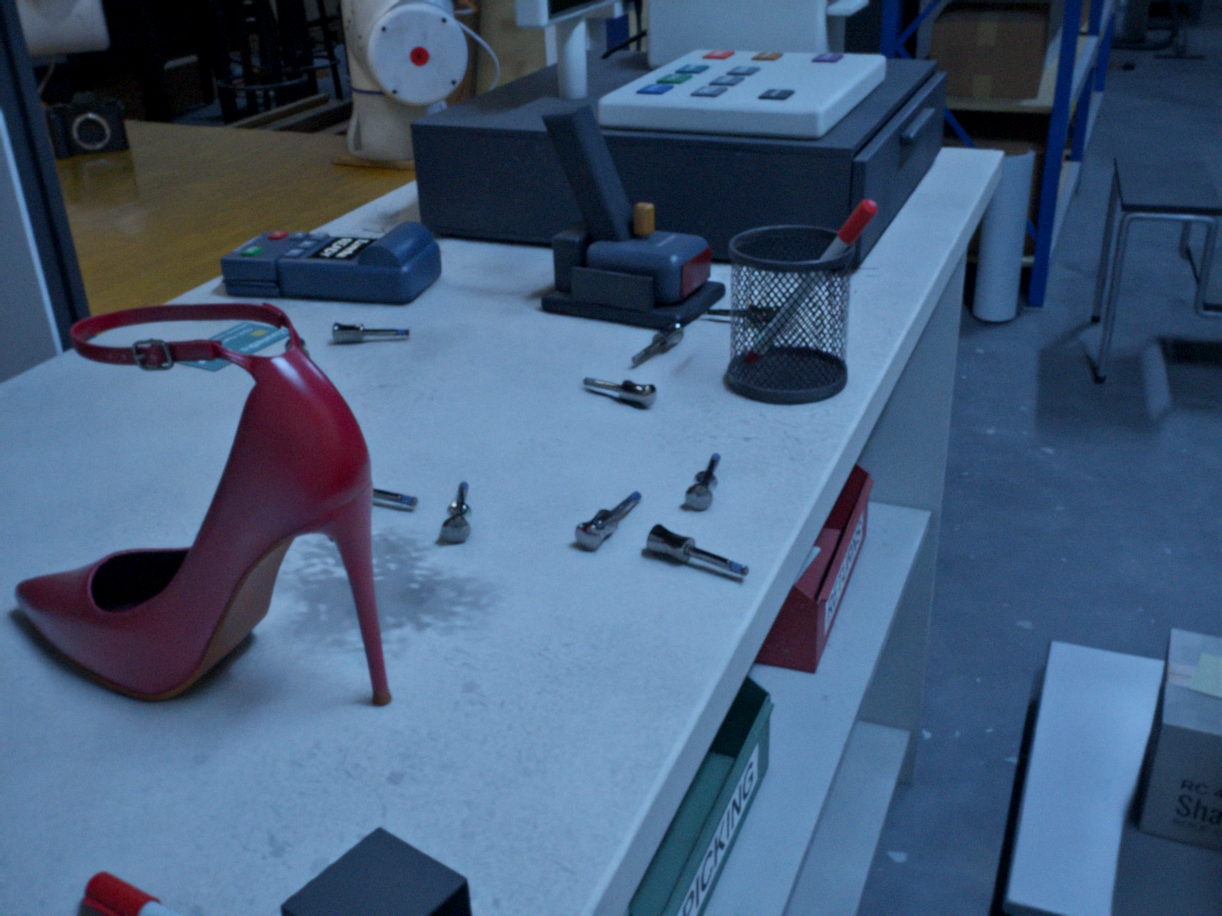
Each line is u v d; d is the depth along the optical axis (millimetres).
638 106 1072
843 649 1359
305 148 2333
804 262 783
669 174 1072
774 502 712
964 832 1742
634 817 491
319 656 595
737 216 1065
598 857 473
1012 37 3375
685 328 960
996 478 2655
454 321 991
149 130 2527
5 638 618
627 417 820
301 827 493
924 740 1917
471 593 638
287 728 548
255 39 7953
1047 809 1664
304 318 1009
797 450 769
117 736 547
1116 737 1787
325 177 2132
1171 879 1549
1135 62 6800
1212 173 4743
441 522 705
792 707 1274
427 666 585
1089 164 4924
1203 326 3376
